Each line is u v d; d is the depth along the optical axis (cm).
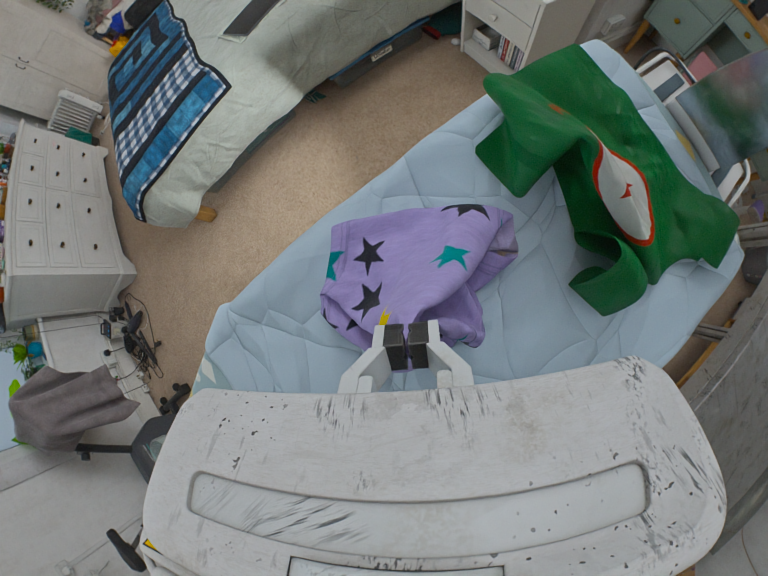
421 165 27.1
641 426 5.5
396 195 27.9
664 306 22.6
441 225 25.3
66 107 131.2
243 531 5.4
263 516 6.0
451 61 107.8
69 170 116.1
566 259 25.0
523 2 54.6
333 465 7.1
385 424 8.0
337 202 120.6
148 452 102.7
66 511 53.7
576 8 53.8
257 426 8.5
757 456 15.0
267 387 31.8
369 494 6.2
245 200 129.9
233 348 32.5
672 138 20.9
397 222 27.5
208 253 135.7
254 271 129.9
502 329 26.6
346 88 118.0
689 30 42.2
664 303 22.6
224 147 93.9
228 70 68.9
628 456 5.0
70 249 103.9
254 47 67.1
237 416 8.9
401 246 26.7
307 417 8.6
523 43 71.4
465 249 19.9
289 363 30.9
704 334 54.3
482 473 6.1
